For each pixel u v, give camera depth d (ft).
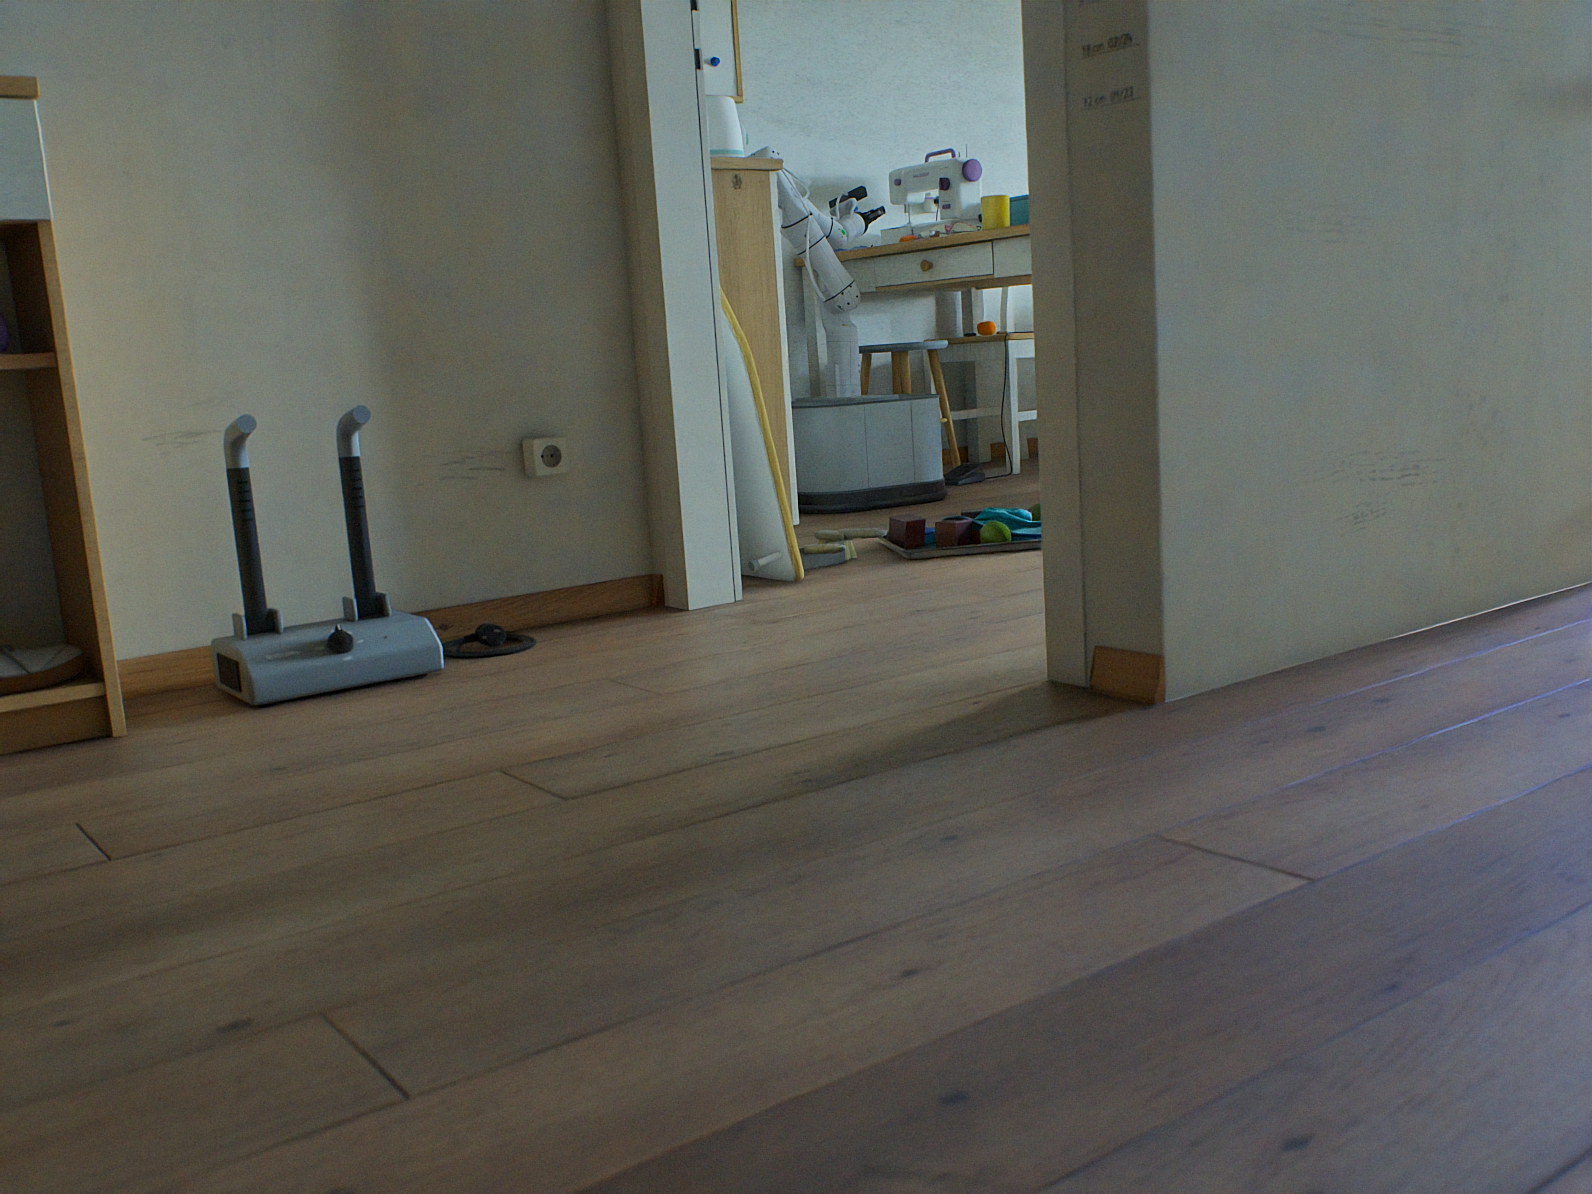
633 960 3.847
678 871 4.485
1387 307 6.721
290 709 7.048
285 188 7.801
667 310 8.731
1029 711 6.091
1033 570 9.662
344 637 7.290
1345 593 6.747
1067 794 4.977
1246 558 6.311
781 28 16.054
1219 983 3.488
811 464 13.591
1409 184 6.727
